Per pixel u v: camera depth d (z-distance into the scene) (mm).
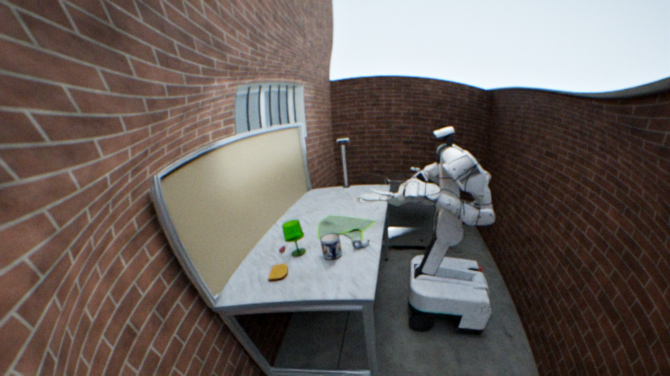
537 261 1454
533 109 599
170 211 408
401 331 1707
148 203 300
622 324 729
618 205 503
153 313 533
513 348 1644
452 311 1465
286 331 1716
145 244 394
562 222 1055
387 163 2234
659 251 340
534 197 1290
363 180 2144
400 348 1628
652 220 281
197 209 544
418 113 1539
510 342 1673
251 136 607
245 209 855
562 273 1178
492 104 1145
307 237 1028
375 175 1970
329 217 1154
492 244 2271
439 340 1668
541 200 1212
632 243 525
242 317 1133
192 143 295
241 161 659
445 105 1364
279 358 1586
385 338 1673
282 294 793
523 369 1548
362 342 1654
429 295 1377
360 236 1007
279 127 752
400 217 1965
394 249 2315
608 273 771
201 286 677
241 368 1164
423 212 1916
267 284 831
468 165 670
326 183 2092
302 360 1577
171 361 656
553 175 953
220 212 687
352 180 2456
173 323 647
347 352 1610
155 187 246
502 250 2041
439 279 1440
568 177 809
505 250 1974
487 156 1906
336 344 1646
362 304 791
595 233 785
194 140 288
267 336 1438
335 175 2333
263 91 401
